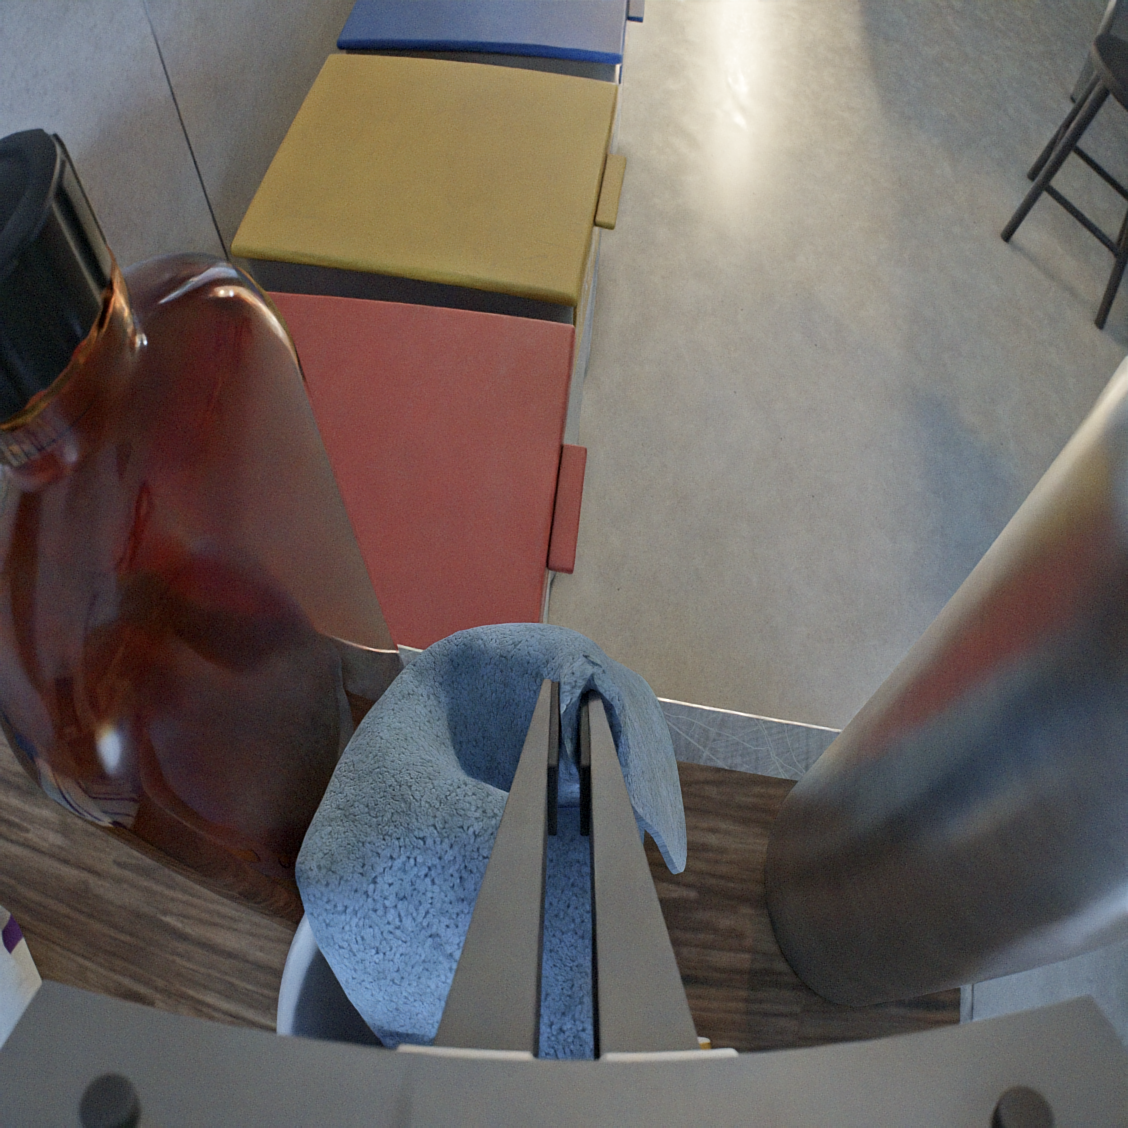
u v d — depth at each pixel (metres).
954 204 1.692
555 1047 0.158
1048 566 0.100
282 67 0.978
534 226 0.772
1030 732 0.104
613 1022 0.092
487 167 0.809
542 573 0.620
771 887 0.243
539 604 0.611
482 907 0.111
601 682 0.170
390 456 0.659
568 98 0.863
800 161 1.714
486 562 0.621
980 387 1.461
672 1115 0.058
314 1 1.032
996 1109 0.053
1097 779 0.090
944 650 0.137
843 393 1.437
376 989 0.163
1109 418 0.090
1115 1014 0.977
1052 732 0.098
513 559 0.622
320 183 0.801
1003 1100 0.053
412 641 0.593
